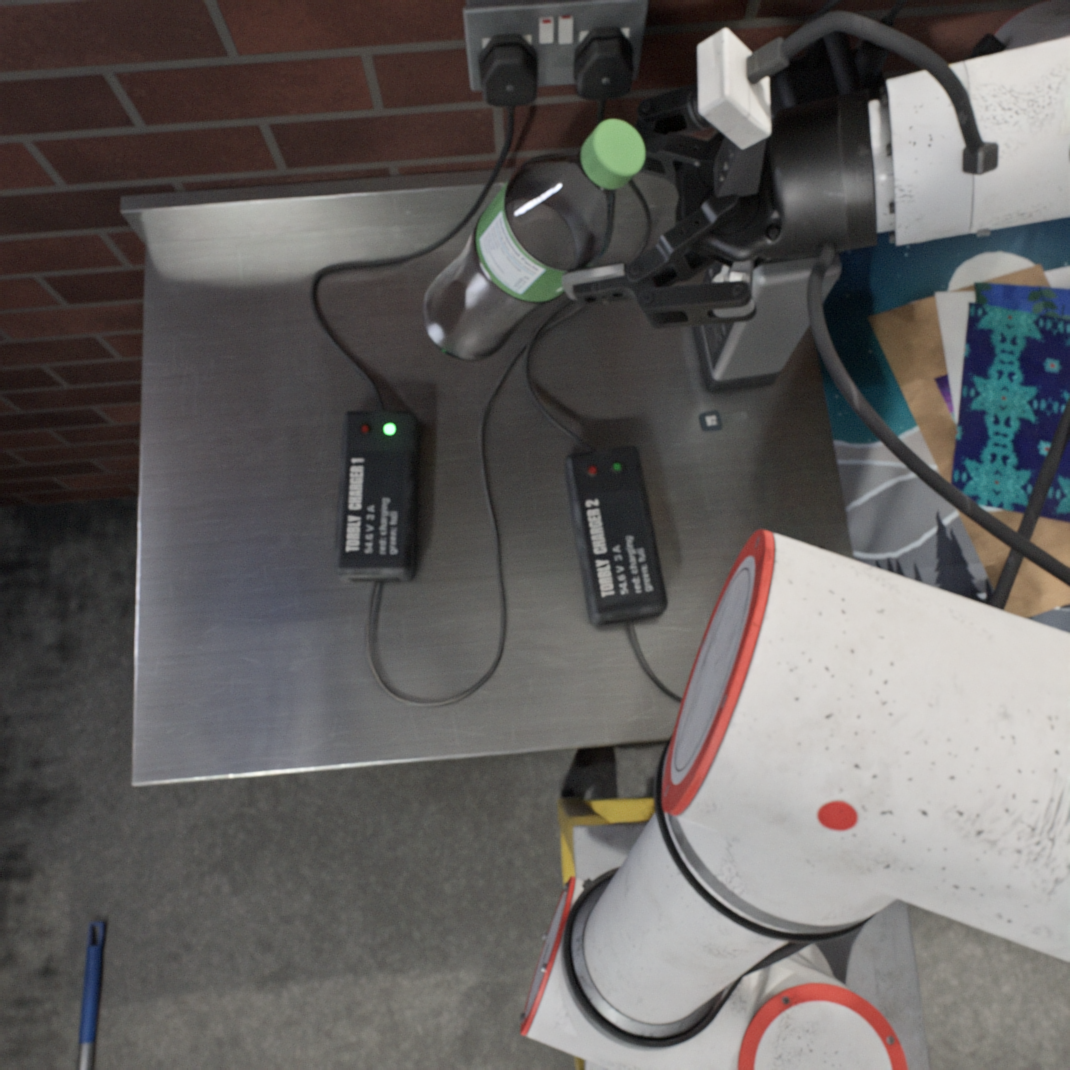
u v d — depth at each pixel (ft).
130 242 3.321
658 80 2.755
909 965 2.679
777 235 1.501
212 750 2.789
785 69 2.007
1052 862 0.939
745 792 0.988
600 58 2.348
